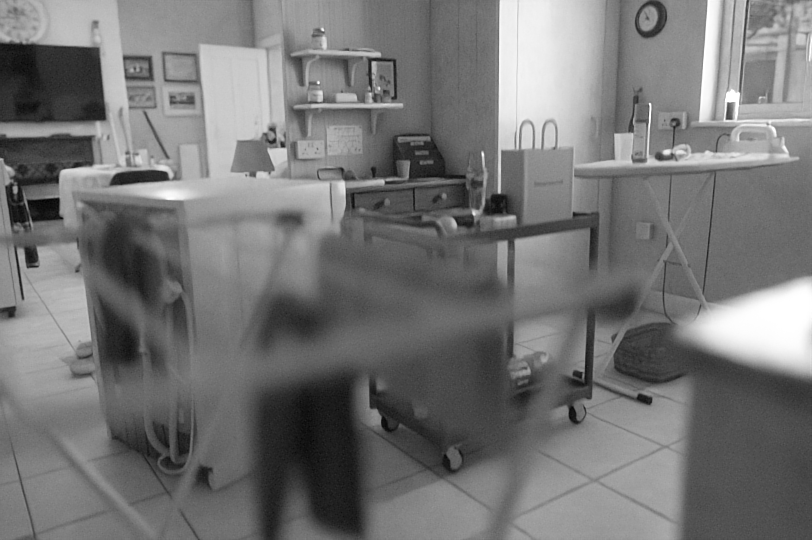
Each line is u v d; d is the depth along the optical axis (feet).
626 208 12.581
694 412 1.810
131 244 6.546
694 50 11.038
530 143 11.370
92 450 7.432
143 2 23.002
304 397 1.343
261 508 1.494
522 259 1.960
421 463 6.992
